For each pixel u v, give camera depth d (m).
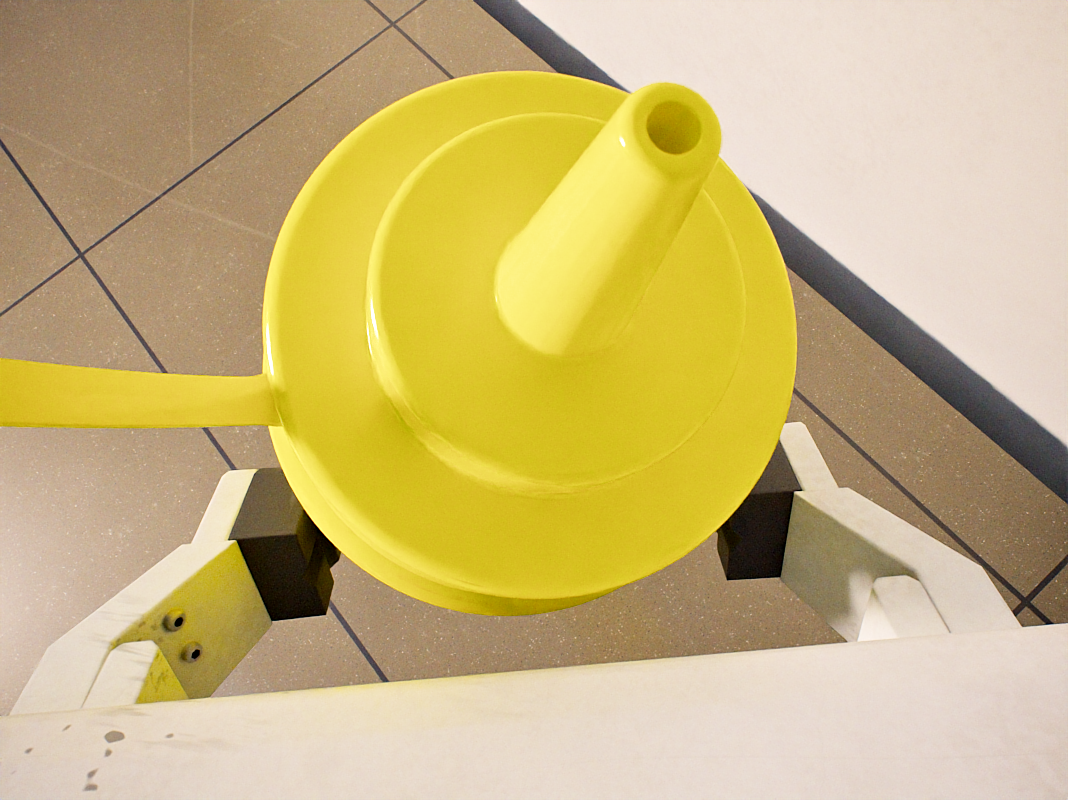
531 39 0.696
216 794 0.067
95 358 0.566
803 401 0.494
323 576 0.116
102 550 0.515
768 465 0.110
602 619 0.464
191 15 0.673
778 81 0.469
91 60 0.669
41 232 0.612
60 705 0.084
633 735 0.069
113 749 0.071
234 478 0.116
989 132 0.373
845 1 0.387
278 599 0.113
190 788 0.068
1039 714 0.068
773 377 0.080
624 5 0.543
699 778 0.065
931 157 0.414
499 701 0.073
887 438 0.480
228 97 0.637
